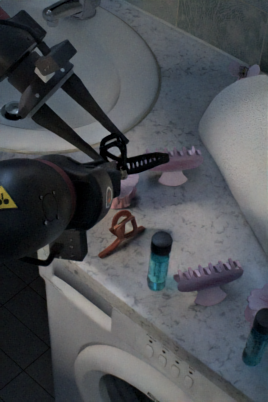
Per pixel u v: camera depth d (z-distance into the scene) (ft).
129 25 4.694
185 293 3.130
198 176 3.674
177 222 3.443
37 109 3.191
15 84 3.222
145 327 3.079
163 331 2.984
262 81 3.634
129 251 3.313
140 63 4.341
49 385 5.836
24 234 2.015
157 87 4.192
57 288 3.840
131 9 4.863
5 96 4.863
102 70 4.529
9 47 3.139
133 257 3.287
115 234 3.307
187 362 2.962
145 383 3.583
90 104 3.306
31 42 3.201
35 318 6.348
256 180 3.280
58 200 2.155
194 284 3.028
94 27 4.636
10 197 2.001
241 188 3.384
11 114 4.760
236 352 2.895
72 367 4.474
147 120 4.004
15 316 6.365
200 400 3.288
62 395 4.948
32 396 5.757
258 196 3.249
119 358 3.743
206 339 2.948
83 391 4.320
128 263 3.261
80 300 3.726
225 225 3.424
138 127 3.960
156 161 3.242
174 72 4.332
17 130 3.897
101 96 4.481
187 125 3.970
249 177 3.329
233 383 2.785
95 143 3.849
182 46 4.535
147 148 3.834
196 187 3.616
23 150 3.810
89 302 3.718
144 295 3.126
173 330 2.986
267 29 4.131
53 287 3.874
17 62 3.189
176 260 3.270
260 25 4.156
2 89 4.903
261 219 3.207
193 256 3.286
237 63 4.152
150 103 4.081
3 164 2.115
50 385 5.836
